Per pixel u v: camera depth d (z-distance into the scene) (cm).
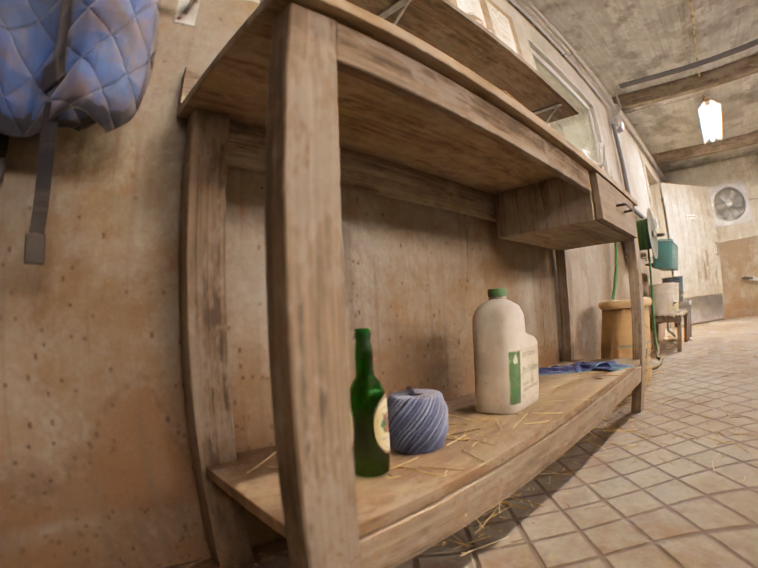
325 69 44.2
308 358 39.0
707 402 121.7
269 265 41.1
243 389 72.8
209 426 61.7
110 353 57.5
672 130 389.1
